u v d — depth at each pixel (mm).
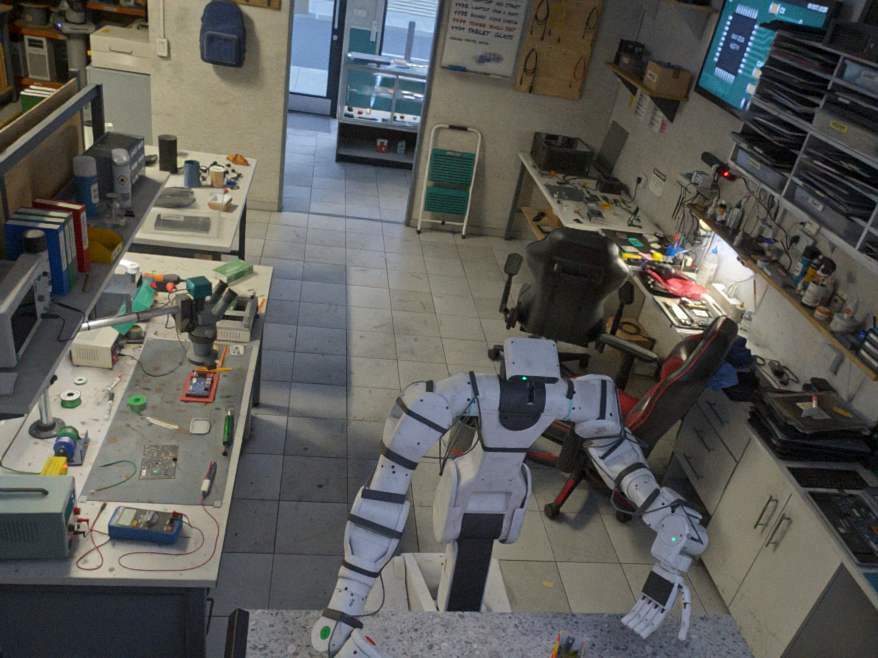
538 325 4006
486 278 5475
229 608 2681
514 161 5897
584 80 5618
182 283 3098
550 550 3201
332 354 4241
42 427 2179
